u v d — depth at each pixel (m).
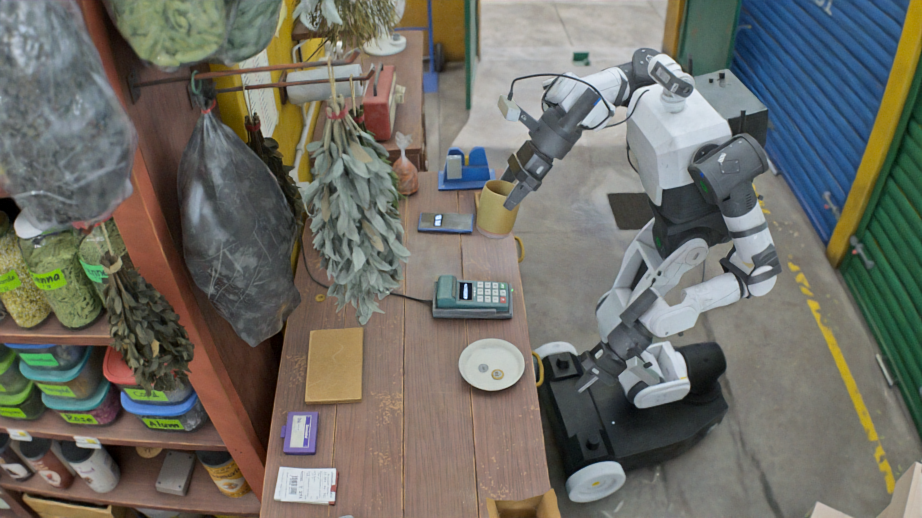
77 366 1.295
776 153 3.637
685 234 1.693
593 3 5.409
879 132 2.489
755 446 2.289
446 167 1.922
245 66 1.314
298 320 1.570
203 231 0.972
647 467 2.255
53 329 1.159
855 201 2.746
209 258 0.994
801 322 2.740
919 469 1.136
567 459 2.145
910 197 2.374
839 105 2.900
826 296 2.854
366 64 2.420
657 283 1.757
